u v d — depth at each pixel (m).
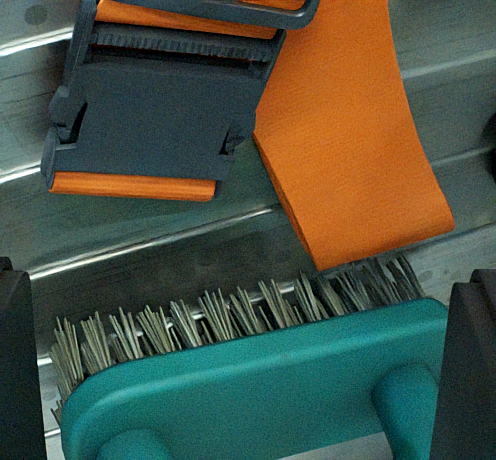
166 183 0.309
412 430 0.357
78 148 0.288
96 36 0.261
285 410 0.368
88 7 0.258
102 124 0.283
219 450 0.371
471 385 0.089
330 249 0.356
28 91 0.292
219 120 0.292
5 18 0.273
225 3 0.260
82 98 0.274
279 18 0.266
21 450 0.096
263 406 0.361
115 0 0.253
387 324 0.363
